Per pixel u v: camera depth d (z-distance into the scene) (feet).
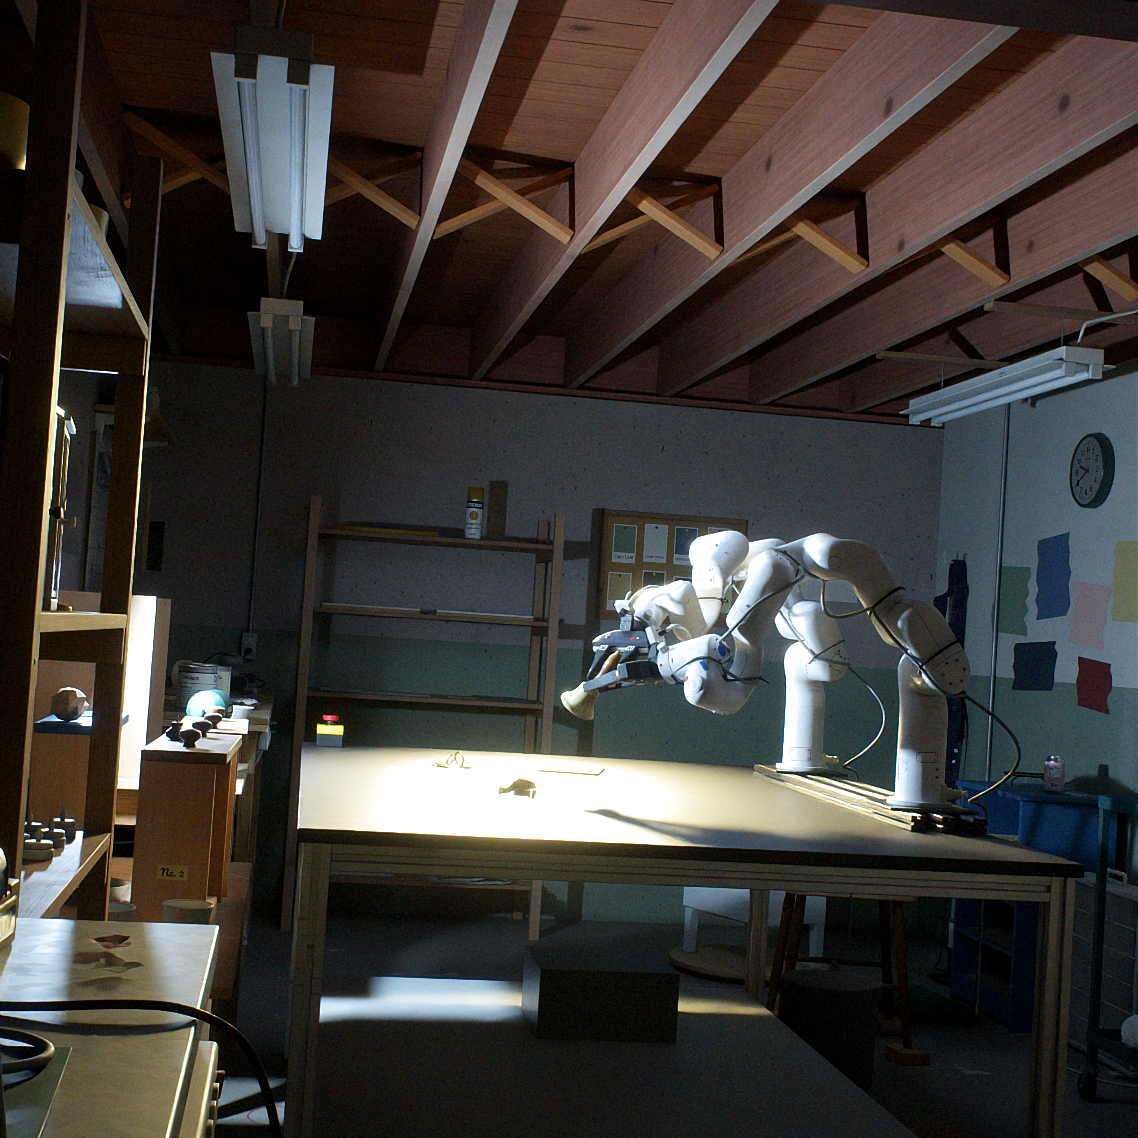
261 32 8.585
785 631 13.511
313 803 9.882
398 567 22.888
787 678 13.667
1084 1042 16.928
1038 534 20.849
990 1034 17.641
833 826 10.483
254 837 20.334
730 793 12.373
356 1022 13.088
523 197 15.099
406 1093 11.189
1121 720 18.457
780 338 22.737
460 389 23.091
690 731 23.449
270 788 22.537
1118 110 10.590
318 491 22.751
